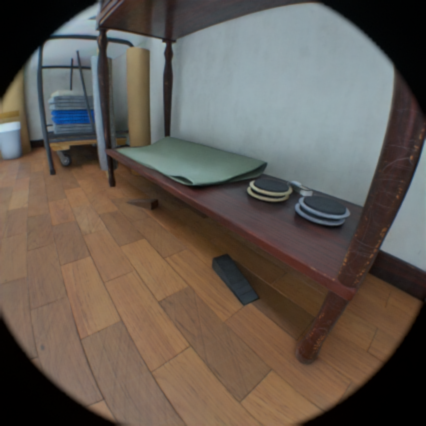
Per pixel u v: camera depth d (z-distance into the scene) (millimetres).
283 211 379
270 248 280
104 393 224
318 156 530
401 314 354
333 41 421
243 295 393
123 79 1386
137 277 424
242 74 645
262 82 599
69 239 521
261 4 450
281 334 327
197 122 875
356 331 329
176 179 499
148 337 308
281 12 488
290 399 234
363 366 266
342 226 340
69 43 938
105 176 1022
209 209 368
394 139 148
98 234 555
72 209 675
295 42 491
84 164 1214
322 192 502
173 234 585
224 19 571
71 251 478
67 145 1091
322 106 489
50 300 344
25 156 1367
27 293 347
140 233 579
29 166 1127
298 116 544
